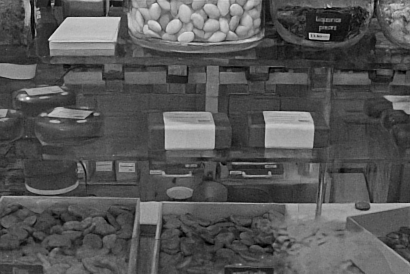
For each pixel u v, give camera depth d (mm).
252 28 914
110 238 1207
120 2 2255
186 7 855
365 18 928
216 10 857
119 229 1265
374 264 1218
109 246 1193
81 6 1099
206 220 1327
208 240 1231
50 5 1553
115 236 1203
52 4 1555
